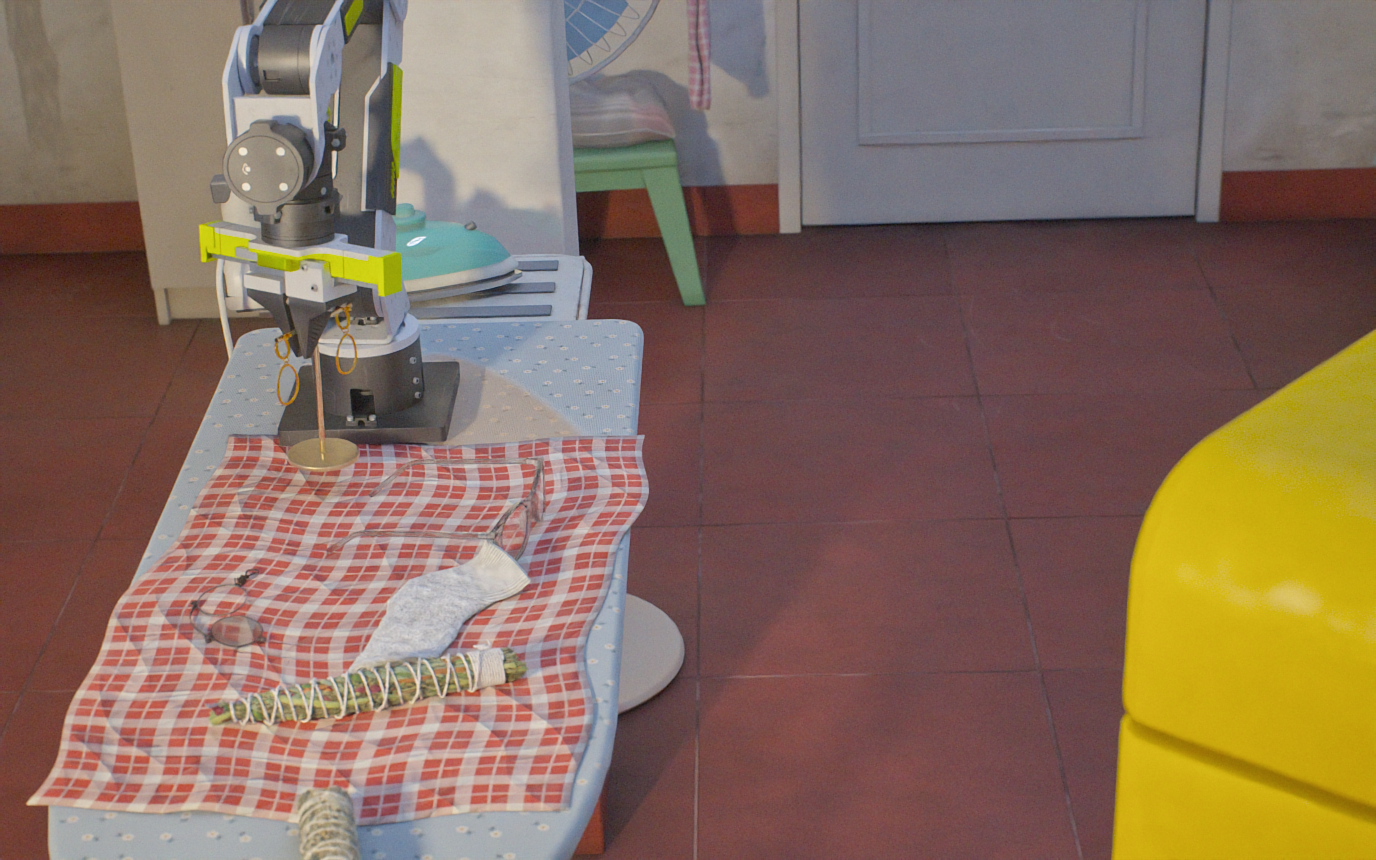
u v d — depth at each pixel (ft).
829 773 10.488
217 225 6.693
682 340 14.651
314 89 6.235
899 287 15.269
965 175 16.021
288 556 6.564
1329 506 3.608
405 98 8.557
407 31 8.447
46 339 14.997
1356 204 15.996
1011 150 15.938
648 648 11.281
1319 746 3.631
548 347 7.752
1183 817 3.843
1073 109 15.806
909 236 16.035
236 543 6.637
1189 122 15.834
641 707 11.010
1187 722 3.770
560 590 6.346
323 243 6.513
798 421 13.600
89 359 14.702
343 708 5.779
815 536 12.396
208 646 6.152
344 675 5.814
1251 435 3.774
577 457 7.037
